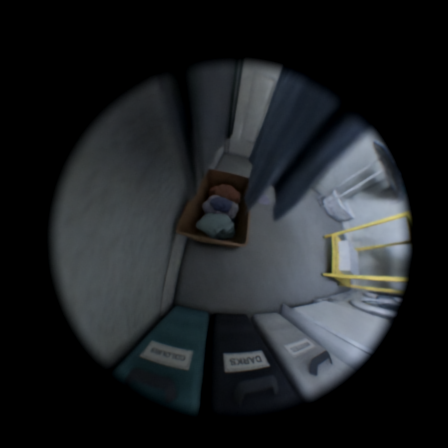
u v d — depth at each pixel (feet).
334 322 0.684
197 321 1.074
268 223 2.214
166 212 0.959
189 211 1.324
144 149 0.387
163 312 1.021
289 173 0.409
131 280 0.539
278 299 1.707
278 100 0.208
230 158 2.864
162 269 1.057
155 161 0.536
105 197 0.271
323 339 0.600
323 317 0.872
